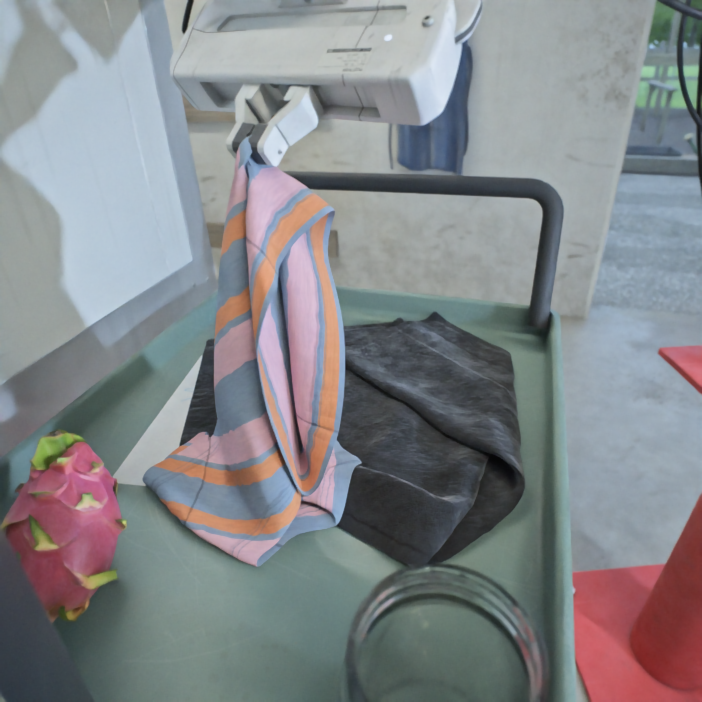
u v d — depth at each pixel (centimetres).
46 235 49.2
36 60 45.2
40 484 30.5
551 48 176.1
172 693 27.6
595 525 127.2
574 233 206.8
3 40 42.0
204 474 40.6
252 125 28.9
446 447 43.0
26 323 48.4
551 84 182.0
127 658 29.3
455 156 204.0
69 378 54.0
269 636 30.3
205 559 35.3
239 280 31.0
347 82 26.6
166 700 27.2
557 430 40.8
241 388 33.0
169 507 38.3
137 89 58.0
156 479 40.1
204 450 42.4
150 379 55.8
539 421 46.5
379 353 57.2
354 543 35.9
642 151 507.9
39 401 50.7
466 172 208.7
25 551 28.8
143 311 64.0
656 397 171.5
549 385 48.2
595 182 194.2
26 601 13.4
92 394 48.9
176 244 69.1
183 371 56.9
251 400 32.9
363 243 241.6
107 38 52.6
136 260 61.9
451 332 61.4
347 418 47.9
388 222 231.8
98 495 31.7
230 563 34.9
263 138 28.1
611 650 98.6
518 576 33.0
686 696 90.1
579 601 108.2
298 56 28.3
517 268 222.7
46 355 50.8
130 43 55.8
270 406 32.1
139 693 27.6
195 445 42.8
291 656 29.2
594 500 134.3
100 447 46.2
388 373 53.3
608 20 166.3
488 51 183.2
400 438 43.7
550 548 32.4
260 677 28.2
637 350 198.2
